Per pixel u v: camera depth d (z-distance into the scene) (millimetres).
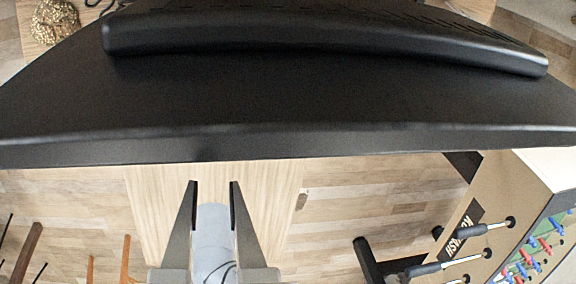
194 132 153
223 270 688
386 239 2068
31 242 1358
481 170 896
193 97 179
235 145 160
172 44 235
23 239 1550
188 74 209
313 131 163
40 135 138
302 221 1790
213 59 238
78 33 328
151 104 170
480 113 197
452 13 449
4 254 1614
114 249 1706
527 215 696
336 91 200
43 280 1834
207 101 176
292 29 244
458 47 274
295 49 259
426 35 264
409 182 1751
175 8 236
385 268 1813
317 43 256
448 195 1907
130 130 147
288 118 165
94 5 480
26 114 155
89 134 143
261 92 190
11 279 1134
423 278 1202
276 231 955
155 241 903
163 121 155
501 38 303
